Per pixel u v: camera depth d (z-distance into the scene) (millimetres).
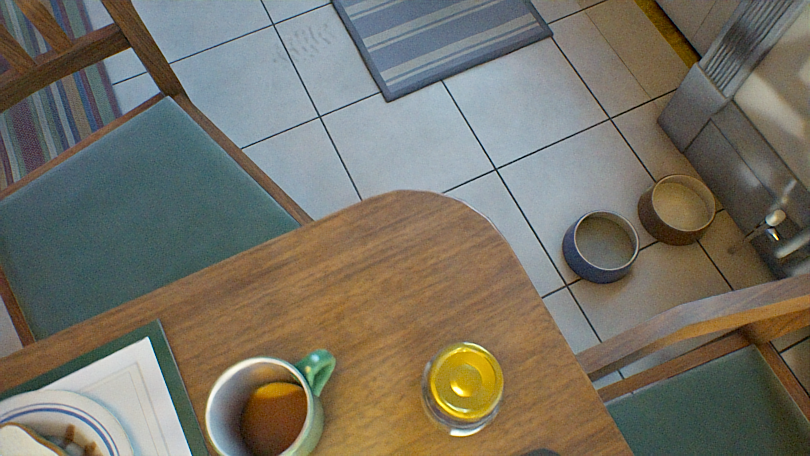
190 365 584
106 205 966
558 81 1617
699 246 1435
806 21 1089
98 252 936
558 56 1648
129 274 922
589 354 660
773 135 1267
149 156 1000
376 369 581
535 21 1685
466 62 1634
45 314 903
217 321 600
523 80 1619
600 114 1577
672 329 662
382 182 1507
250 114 1586
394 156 1534
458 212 643
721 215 1465
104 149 1010
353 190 1499
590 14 1702
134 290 912
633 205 1477
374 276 616
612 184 1499
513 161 1528
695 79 1368
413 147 1544
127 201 969
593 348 663
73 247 939
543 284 1403
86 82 1618
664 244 1438
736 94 1314
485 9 1706
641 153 1532
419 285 612
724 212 1468
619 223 1433
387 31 1678
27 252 940
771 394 850
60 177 990
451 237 632
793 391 883
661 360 1334
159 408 564
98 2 1733
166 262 929
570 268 1417
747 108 1302
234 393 521
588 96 1598
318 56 1655
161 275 921
